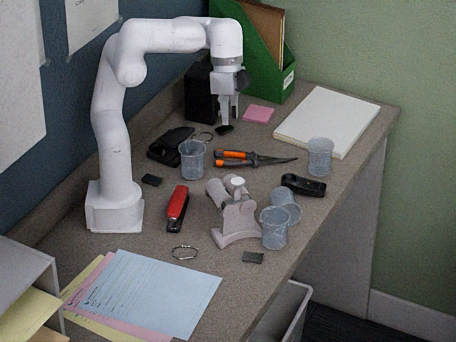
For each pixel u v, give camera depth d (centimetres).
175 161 272.8
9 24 161.8
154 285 232.9
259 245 247.9
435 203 316.1
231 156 276.9
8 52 163.4
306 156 280.8
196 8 297.9
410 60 296.0
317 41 307.1
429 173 311.7
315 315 351.0
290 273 242.8
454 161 305.7
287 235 251.7
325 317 350.4
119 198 246.4
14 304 192.2
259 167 275.3
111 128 239.0
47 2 226.5
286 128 288.4
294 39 310.4
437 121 301.7
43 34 228.1
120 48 227.8
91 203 246.2
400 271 335.5
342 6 297.5
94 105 246.6
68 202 252.5
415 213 321.3
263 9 291.5
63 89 241.6
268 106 301.3
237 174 272.1
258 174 272.6
